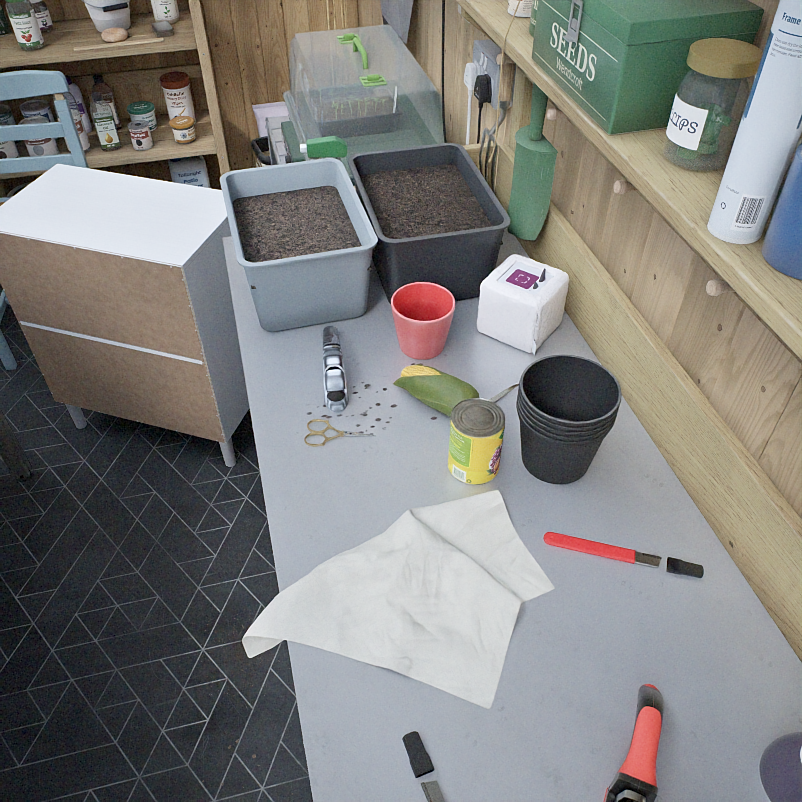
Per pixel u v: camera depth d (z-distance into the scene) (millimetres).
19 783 1683
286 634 910
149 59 2873
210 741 1746
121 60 2851
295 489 1074
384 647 892
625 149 865
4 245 1927
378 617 917
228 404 2184
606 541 1007
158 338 1990
